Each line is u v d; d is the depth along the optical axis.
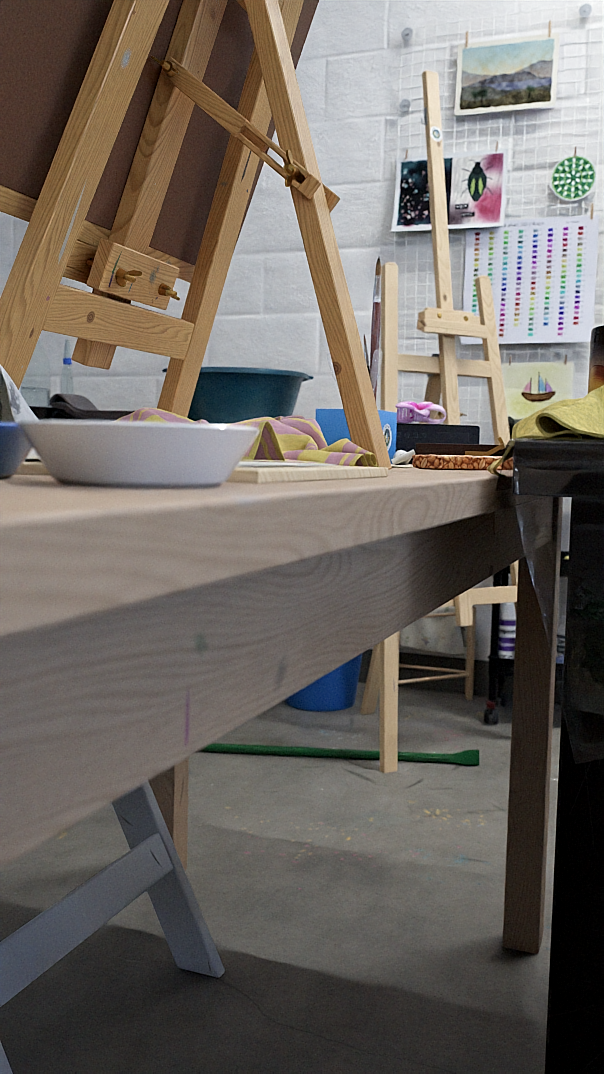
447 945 1.504
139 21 0.808
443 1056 1.226
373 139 3.074
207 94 0.900
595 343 0.890
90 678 0.314
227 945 1.487
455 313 2.474
